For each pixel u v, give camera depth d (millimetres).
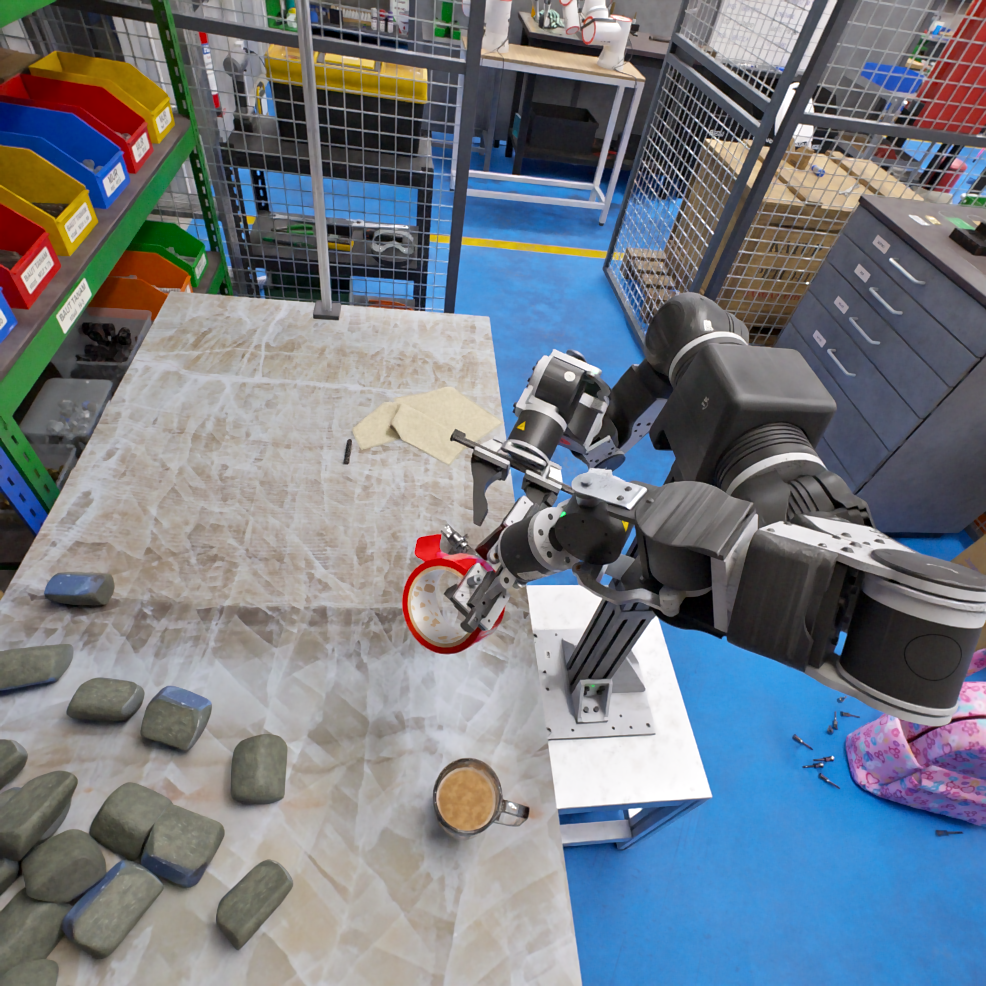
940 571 315
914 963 1330
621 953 1256
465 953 635
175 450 1044
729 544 365
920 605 305
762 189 2014
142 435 1056
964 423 1750
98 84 1382
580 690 1071
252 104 4302
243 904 600
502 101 4176
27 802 596
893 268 1831
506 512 1063
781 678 1760
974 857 1502
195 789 699
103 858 621
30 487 952
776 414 567
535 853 707
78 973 584
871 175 2753
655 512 400
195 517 956
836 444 2046
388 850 687
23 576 845
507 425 2343
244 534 948
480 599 517
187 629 828
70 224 1094
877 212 1895
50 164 1106
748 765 1567
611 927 1283
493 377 1325
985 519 2212
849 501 478
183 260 1708
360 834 693
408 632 876
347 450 1094
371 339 1353
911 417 1752
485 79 4066
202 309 1333
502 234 3488
